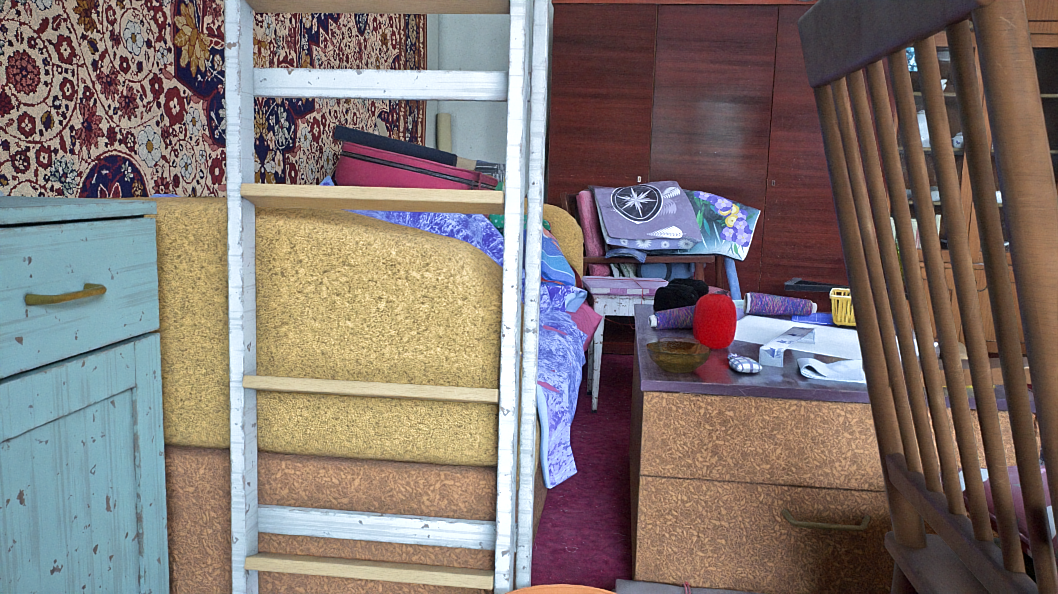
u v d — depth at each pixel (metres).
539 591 1.096
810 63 0.929
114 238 1.010
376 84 1.139
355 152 2.469
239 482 1.178
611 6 3.758
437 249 1.239
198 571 1.297
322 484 1.252
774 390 1.489
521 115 1.073
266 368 1.222
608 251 3.212
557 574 1.758
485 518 1.230
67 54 1.480
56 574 0.940
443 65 4.487
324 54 2.753
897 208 0.773
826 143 0.952
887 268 0.842
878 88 0.760
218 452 1.282
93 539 1.005
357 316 1.201
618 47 3.778
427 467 1.241
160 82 1.797
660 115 3.815
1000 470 0.674
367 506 1.249
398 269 1.212
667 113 3.810
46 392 0.901
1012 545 0.683
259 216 1.232
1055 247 0.517
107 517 1.031
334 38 2.840
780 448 1.505
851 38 0.763
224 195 2.104
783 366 1.659
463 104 4.505
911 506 0.993
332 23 2.813
